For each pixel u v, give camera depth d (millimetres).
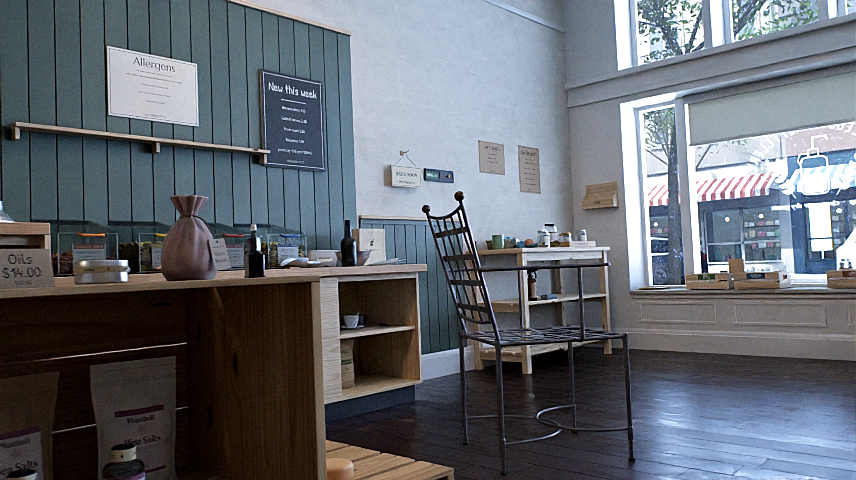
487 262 4870
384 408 3463
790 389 3523
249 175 3451
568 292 5624
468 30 4875
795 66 4605
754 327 4776
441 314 4468
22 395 911
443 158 4593
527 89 5372
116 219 2954
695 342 5038
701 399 3369
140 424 1003
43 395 932
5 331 982
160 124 3125
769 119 4942
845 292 4372
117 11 3013
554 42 5705
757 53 4770
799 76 4762
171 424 1043
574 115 5755
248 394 1046
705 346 4988
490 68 5037
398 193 4263
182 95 3207
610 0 5534
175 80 3186
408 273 3571
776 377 3880
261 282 885
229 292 1084
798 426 2768
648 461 2377
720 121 5176
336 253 3396
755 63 4754
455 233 2465
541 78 5527
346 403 3287
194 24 3280
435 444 2726
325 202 3792
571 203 5744
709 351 4968
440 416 3234
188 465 1169
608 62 5544
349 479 1079
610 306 5523
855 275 4343
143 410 1011
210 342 1123
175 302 1170
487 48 5026
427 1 4573
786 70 4687
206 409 1131
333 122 3870
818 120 4727
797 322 4591
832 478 2119
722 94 5117
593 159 5632
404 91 4359
